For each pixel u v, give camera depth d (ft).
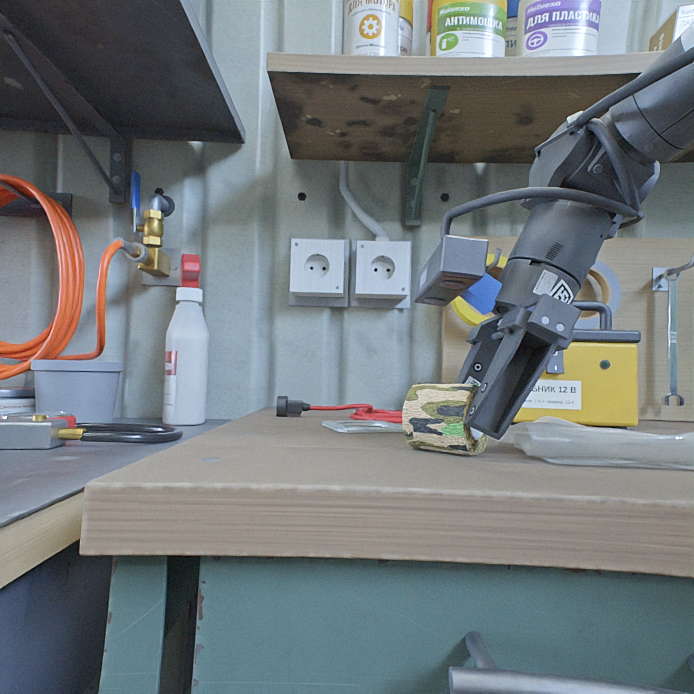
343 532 0.867
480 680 0.789
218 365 2.682
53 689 1.242
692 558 0.865
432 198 2.722
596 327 2.628
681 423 2.514
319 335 2.689
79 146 2.735
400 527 0.867
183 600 1.308
